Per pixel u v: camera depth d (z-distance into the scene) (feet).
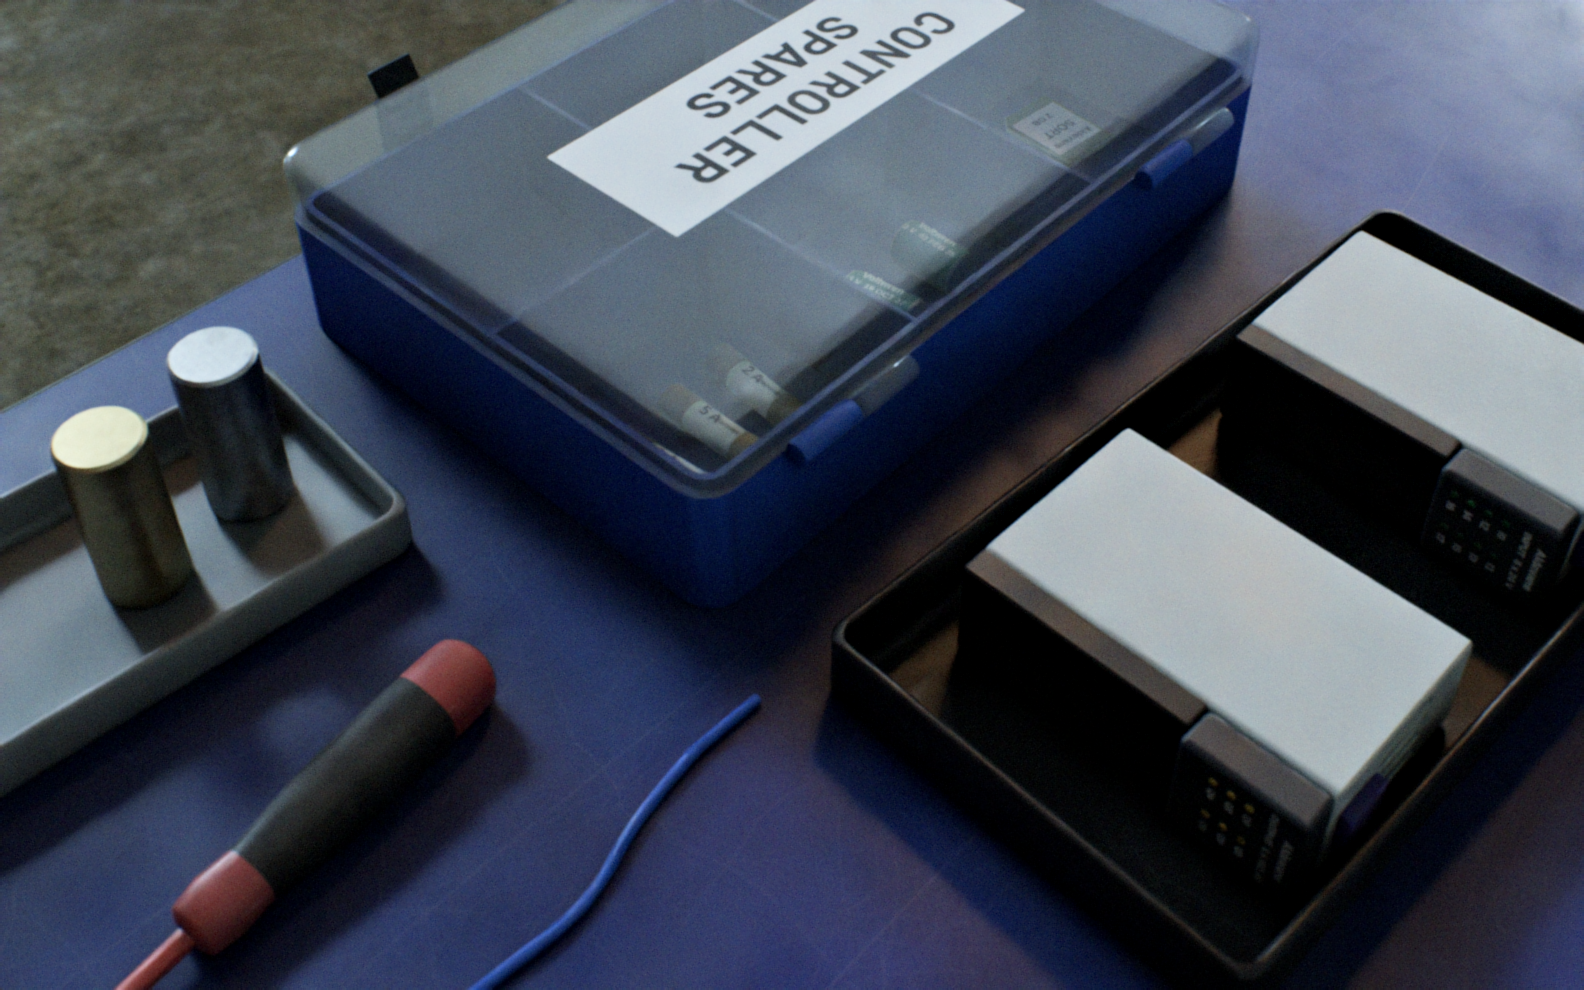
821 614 1.529
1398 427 1.556
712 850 1.360
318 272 1.709
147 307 5.507
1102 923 1.318
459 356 1.593
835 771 1.414
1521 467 1.524
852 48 1.800
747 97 1.733
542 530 1.592
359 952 1.292
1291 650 1.375
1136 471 1.510
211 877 1.281
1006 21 1.844
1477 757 1.410
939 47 1.805
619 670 1.481
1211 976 1.238
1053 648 1.393
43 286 5.569
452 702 1.392
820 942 1.306
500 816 1.377
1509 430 1.557
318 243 1.676
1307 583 1.424
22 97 6.310
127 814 1.371
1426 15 2.256
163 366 1.734
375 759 1.350
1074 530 1.460
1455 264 1.812
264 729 1.430
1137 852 1.356
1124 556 1.440
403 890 1.329
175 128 6.193
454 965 1.286
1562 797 1.412
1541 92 2.136
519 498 1.619
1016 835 1.346
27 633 1.482
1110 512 1.475
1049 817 1.304
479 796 1.390
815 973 1.288
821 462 1.540
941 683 1.467
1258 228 1.932
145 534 1.453
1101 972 1.294
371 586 1.540
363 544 1.519
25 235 5.750
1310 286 1.693
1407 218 1.834
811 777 1.409
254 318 1.788
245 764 1.406
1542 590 1.513
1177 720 1.326
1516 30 2.235
